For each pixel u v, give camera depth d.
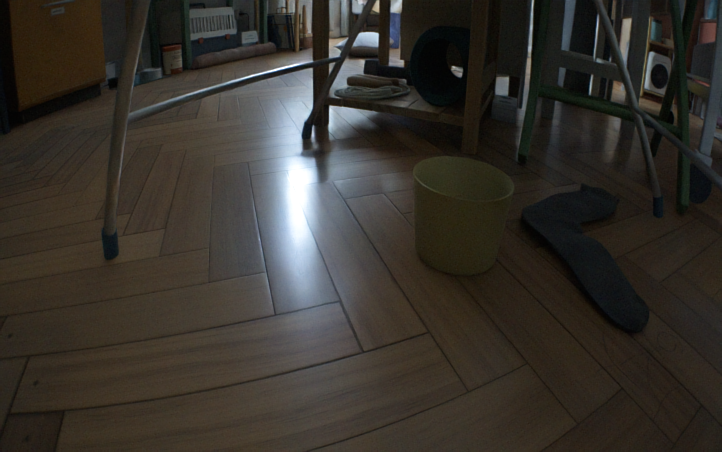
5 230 0.421
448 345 0.304
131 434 0.212
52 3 1.036
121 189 0.550
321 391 0.263
